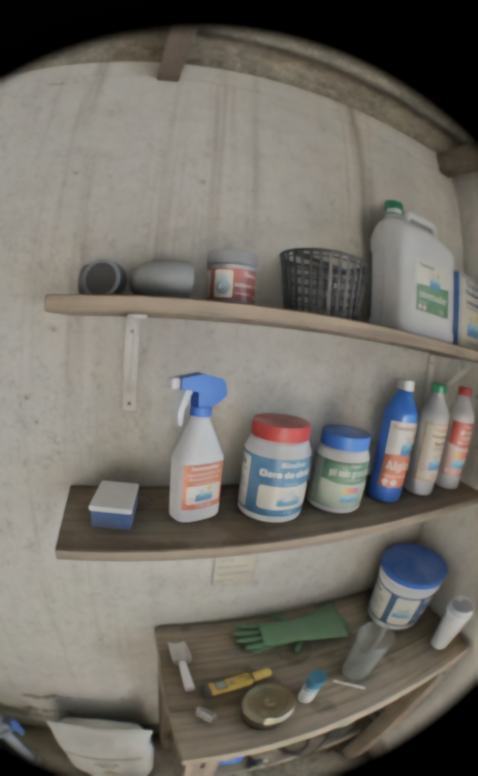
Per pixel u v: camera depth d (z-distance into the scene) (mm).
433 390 676
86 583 750
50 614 753
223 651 731
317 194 638
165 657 700
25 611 737
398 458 647
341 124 597
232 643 760
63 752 795
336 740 768
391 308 581
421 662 591
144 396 675
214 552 519
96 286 486
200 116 547
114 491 589
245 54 464
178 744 444
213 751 427
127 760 668
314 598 914
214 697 582
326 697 555
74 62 433
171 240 612
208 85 523
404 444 639
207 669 669
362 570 930
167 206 593
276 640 737
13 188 515
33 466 661
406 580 715
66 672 819
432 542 892
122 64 468
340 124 596
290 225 646
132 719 950
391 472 657
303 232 655
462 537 768
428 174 671
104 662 830
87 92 478
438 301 559
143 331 645
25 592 724
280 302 682
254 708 488
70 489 660
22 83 428
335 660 673
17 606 729
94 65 454
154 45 428
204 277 642
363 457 613
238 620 849
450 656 572
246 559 813
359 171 638
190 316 454
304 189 630
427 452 680
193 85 517
